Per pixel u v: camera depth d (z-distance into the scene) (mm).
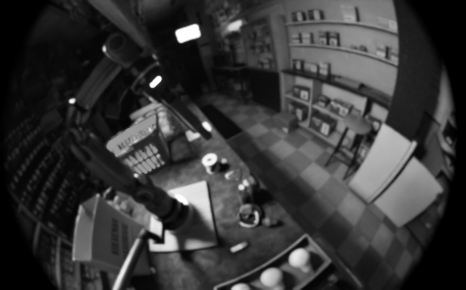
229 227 375
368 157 708
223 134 2300
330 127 1428
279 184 1329
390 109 416
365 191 773
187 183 562
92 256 102
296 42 1372
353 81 962
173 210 343
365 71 795
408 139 293
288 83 1884
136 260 151
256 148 1856
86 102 140
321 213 925
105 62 141
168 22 3529
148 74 159
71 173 881
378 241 379
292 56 1698
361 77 883
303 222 929
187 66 5087
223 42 3179
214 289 208
